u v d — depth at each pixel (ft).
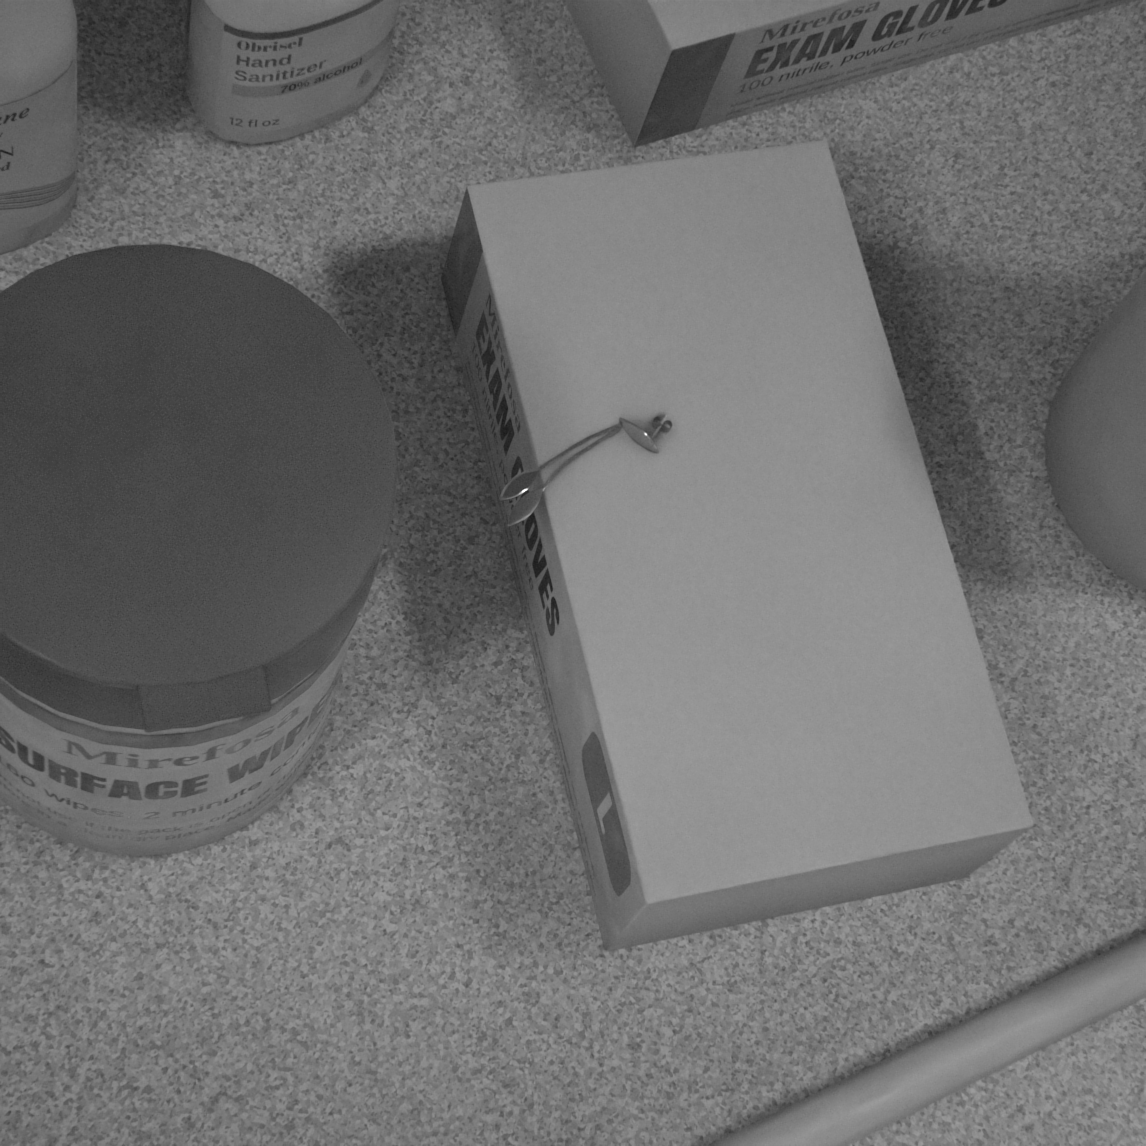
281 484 2.165
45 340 2.174
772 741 2.560
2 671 2.178
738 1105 2.642
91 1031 2.555
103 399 2.164
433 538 2.805
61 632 2.089
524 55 3.042
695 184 2.772
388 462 2.195
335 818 2.675
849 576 2.639
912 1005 2.712
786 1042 2.674
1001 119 3.128
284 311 2.225
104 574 2.110
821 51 2.985
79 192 2.877
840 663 2.603
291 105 2.860
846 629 2.617
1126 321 2.736
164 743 2.254
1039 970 2.751
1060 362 3.022
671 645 2.578
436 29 3.034
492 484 2.829
